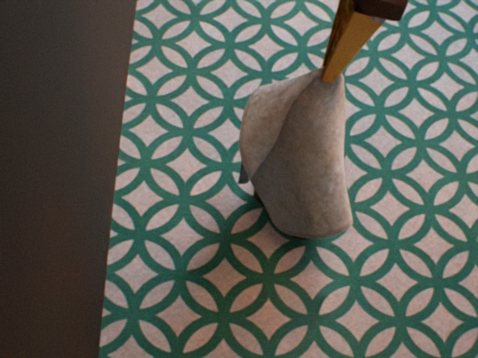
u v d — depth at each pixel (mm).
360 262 936
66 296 627
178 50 1085
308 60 1093
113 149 927
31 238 487
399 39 1128
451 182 1005
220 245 934
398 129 1042
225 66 1076
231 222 951
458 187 1002
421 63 1107
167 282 904
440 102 1072
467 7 1176
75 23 611
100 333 861
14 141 431
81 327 715
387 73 1092
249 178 846
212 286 905
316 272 925
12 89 420
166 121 1021
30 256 485
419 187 997
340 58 739
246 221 953
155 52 1080
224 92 1052
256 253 932
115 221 939
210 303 894
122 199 956
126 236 930
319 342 879
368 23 686
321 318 895
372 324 895
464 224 974
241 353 866
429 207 983
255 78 1069
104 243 875
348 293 914
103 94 810
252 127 811
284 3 1147
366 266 933
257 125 808
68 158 614
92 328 793
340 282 920
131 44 1080
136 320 877
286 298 905
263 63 1083
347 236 953
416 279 929
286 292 909
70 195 632
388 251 946
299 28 1123
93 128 748
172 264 916
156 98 1039
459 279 933
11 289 436
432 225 970
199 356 860
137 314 880
